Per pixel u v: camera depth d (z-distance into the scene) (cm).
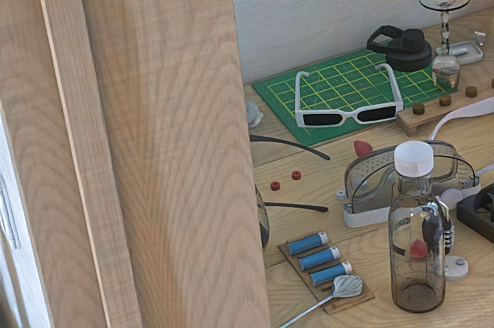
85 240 125.8
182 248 130.7
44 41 113.9
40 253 124.6
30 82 115.3
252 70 203.9
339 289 164.4
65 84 115.2
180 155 125.2
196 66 121.0
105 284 127.6
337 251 168.5
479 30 208.7
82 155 119.4
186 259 131.6
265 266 170.1
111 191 122.6
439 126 186.7
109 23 115.4
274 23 201.2
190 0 117.3
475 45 203.7
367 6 206.1
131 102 120.2
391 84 195.6
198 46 120.0
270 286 167.0
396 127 190.8
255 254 134.7
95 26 115.0
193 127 124.1
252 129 193.6
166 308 133.8
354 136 190.0
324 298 163.8
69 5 111.6
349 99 196.8
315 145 189.2
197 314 135.7
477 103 188.3
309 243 170.3
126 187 124.6
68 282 127.5
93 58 116.5
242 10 197.9
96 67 117.1
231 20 120.0
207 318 136.5
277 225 176.2
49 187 121.4
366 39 209.2
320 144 189.3
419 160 149.6
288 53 204.9
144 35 117.3
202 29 119.3
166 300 133.2
